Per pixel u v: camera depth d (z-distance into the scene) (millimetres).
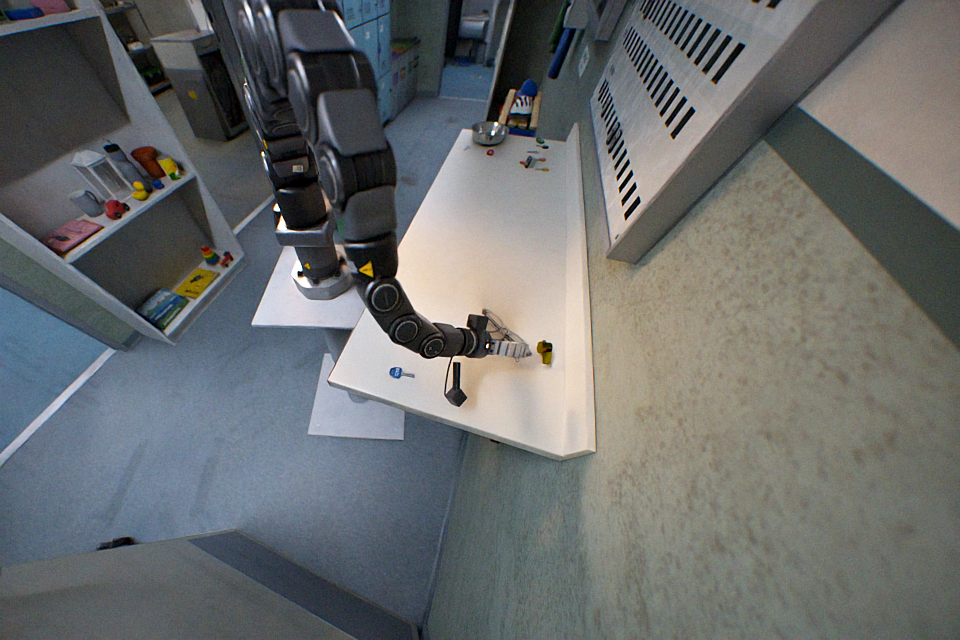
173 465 1260
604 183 471
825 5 181
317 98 172
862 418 140
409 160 2850
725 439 204
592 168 666
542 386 461
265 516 1146
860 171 169
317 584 935
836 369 155
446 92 4074
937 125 143
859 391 144
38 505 1174
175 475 1236
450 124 3375
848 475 139
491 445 834
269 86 231
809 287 179
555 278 598
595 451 347
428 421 1354
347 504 1167
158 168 1365
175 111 3925
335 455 1276
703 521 201
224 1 339
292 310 650
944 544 109
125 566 580
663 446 255
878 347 142
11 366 1572
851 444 142
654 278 335
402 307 287
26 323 1752
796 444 163
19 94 961
